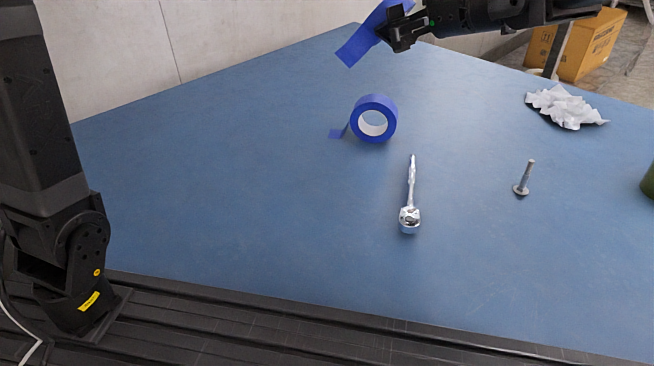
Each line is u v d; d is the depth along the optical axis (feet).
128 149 2.568
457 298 1.700
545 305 1.672
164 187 2.276
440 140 2.617
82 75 3.248
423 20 1.791
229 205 2.156
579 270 1.808
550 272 1.800
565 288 1.735
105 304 1.449
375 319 1.478
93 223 1.330
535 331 1.583
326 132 2.703
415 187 2.257
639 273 1.793
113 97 3.491
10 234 1.266
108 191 2.254
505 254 1.881
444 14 1.716
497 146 2.558
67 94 3.233
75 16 3.040
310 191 2.238
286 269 1.824
